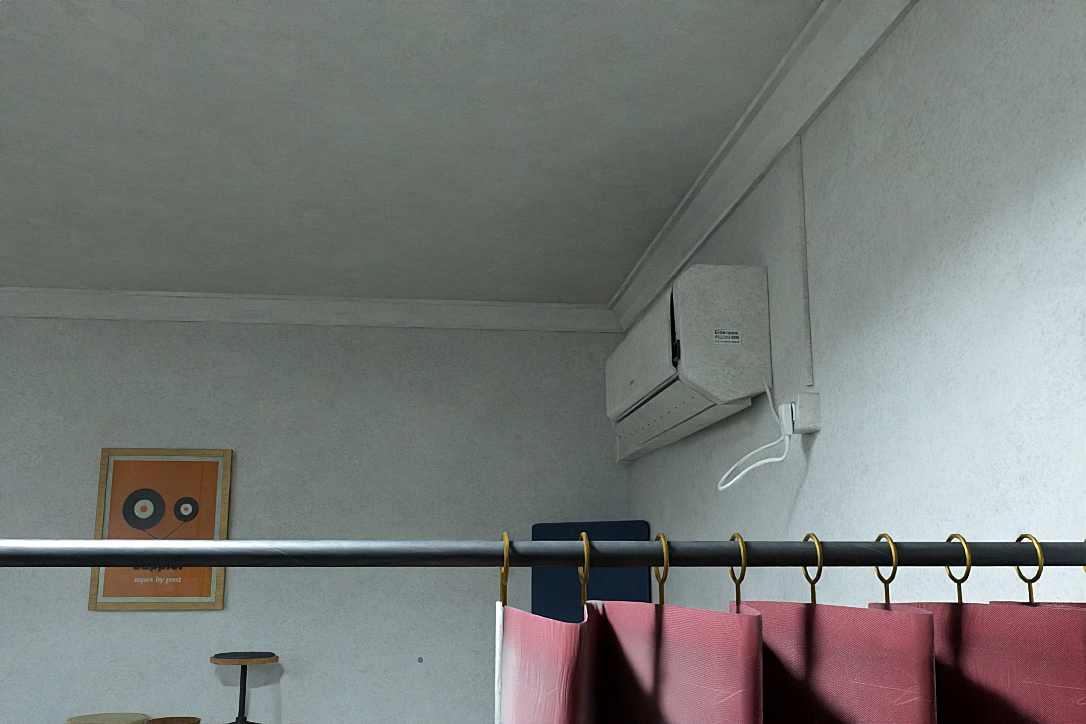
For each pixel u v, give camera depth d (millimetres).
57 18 1620
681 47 1711
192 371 3285
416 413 3346
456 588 3253
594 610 995
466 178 2294
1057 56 1102
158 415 3246
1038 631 831
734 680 765
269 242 2752
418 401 3354
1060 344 1086
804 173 1846
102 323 3280
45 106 1932
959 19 1311
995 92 1223
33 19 1623
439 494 3304
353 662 3173
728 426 2277
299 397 3310
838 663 861
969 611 907
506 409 3384
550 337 3450
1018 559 923
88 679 3072
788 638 942
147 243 2761
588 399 3424
